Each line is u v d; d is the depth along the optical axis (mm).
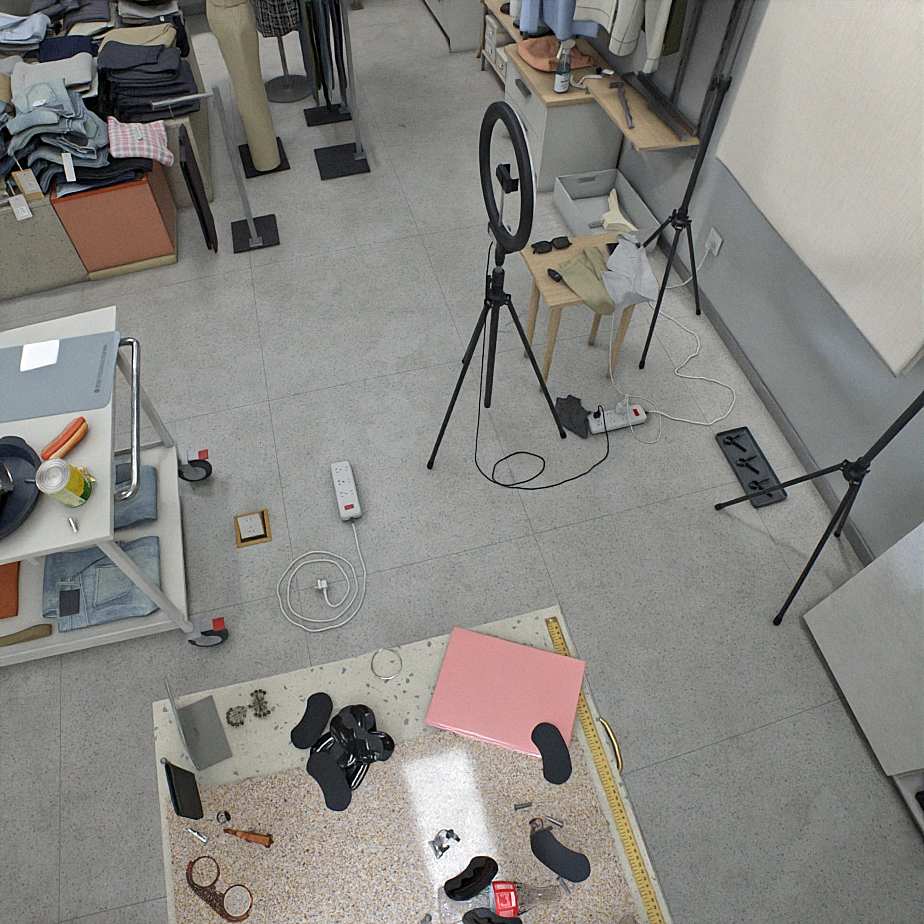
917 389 1776
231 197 3265
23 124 2341
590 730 1030
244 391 2568
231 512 2277
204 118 3525
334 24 2827
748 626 2029
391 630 2046
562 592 2107
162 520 1996
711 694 1917
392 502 2293
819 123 1542
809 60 1515
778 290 2282
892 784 1755
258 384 2586
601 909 887
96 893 1634
